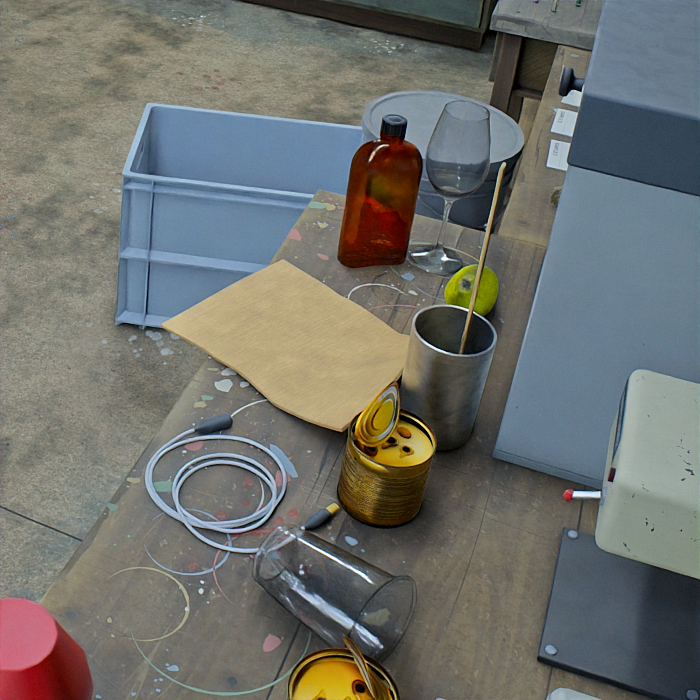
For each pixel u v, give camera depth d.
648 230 0.992
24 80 4.047
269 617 0.969
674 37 1.095
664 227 0.984
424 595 0.994
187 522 1.061
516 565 1.027
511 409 1.127
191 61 4.257
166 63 4.231
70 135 3.684
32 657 0.236
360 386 1.220
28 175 3.440
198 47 4.380
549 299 1.062
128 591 0.991
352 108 3.951
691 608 0.967
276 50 4.386
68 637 0.249
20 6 4.692
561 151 1.790
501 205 2.199
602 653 0.925
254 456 1.154
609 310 1.038
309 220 1.578
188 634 0.950
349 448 1.069
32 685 0.234
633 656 0.921
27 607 0.248
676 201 0.970
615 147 0.973
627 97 0.960
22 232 3.153
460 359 1.112
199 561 1.026
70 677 0.241
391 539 1.055
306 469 1.139
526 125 3.483
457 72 4.271
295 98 4.005
